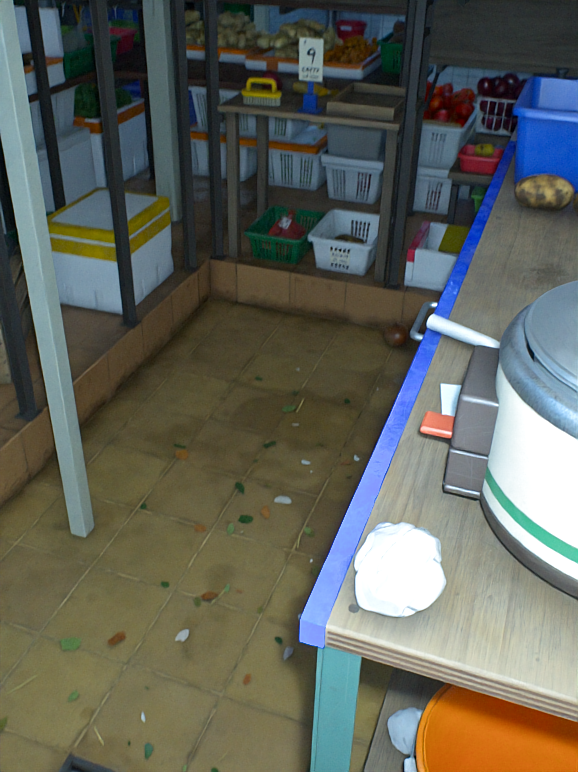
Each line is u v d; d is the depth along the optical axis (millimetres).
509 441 550
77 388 2108
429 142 3056
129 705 1454
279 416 2238
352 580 576
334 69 2928
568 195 1189
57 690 1478
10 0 1231
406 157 2391
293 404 2290
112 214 2171
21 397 1939
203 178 3506
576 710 500
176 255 2795
